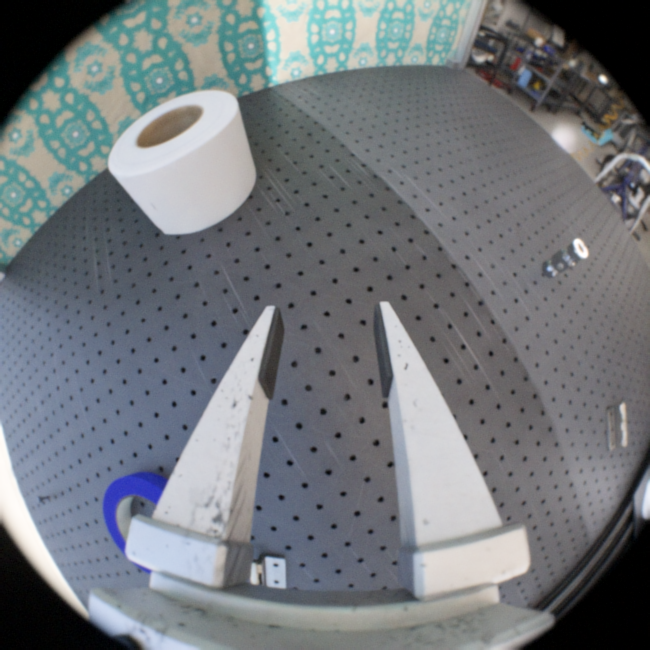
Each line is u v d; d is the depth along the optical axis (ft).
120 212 0.944
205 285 0.838
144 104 0.889
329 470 0.723
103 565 0.515
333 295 0.831
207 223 0.880
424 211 0.931
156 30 0.538
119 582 0.499
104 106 0.735
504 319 0.816
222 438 0.191
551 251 0.909
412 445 0.178
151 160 0.574
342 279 0.846
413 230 0.904
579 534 0.548
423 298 0.832
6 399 0.674
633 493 0.501
